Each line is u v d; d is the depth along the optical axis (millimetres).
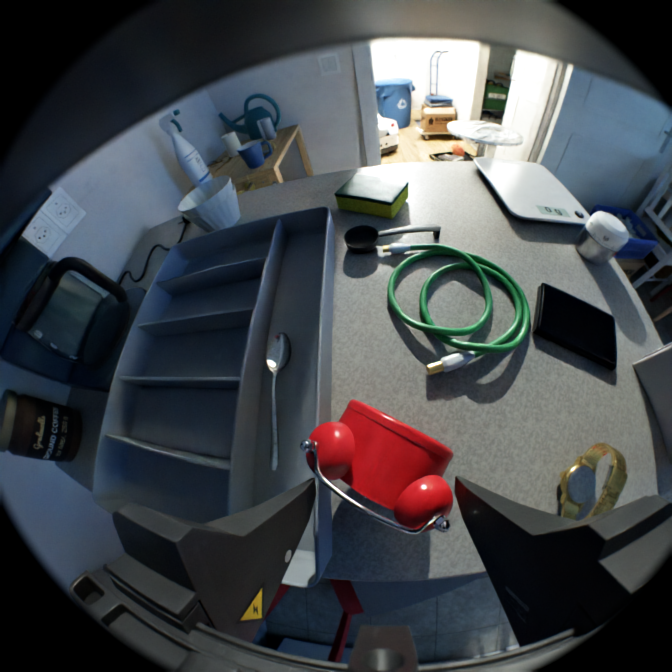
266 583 50
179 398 223
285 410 202
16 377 166
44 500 152
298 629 561
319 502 130
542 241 256
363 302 250
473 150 2163
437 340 216
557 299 203
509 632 409
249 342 203
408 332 225
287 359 221
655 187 590
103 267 361
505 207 297
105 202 342
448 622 512
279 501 74
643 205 725
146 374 247
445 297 237
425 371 204
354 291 258
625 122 448
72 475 189
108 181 336
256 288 281
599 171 739
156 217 507
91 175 288
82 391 261
